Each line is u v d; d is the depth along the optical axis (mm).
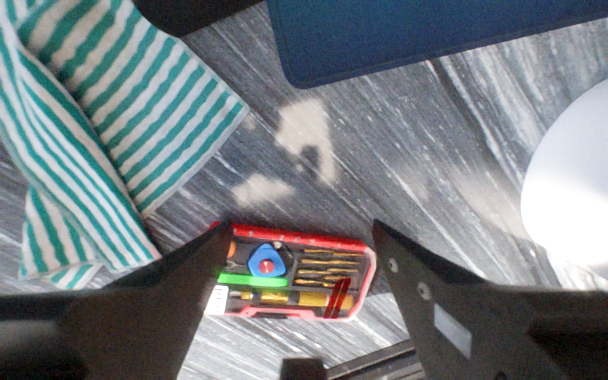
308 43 170
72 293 51
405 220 237
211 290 102
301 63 173
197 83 166
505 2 186
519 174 246
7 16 137
